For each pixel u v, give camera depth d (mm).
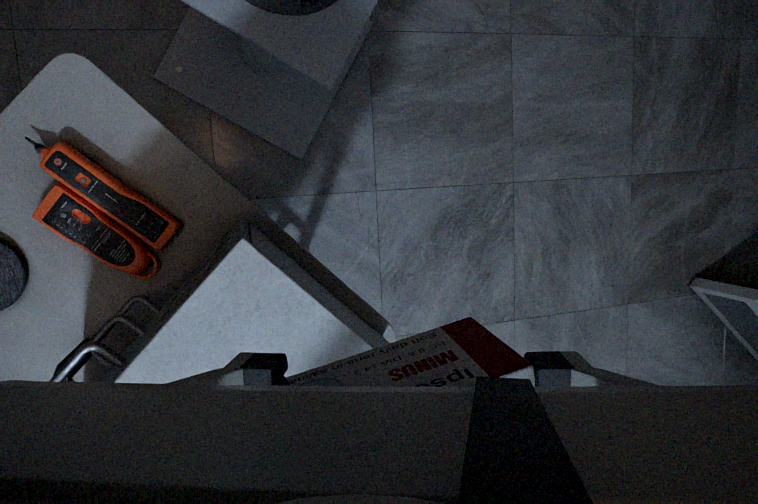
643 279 1676
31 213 538
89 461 71
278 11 685
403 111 1400
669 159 1638
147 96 1238
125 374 322
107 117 545
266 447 74
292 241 612
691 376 1785
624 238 1635
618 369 1700
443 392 91
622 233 1631
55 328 559
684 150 1648
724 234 1736
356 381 148
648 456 67
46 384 103
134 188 561
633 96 1574
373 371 151
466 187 1476
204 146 1286
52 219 520
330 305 434
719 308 1697
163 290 583
